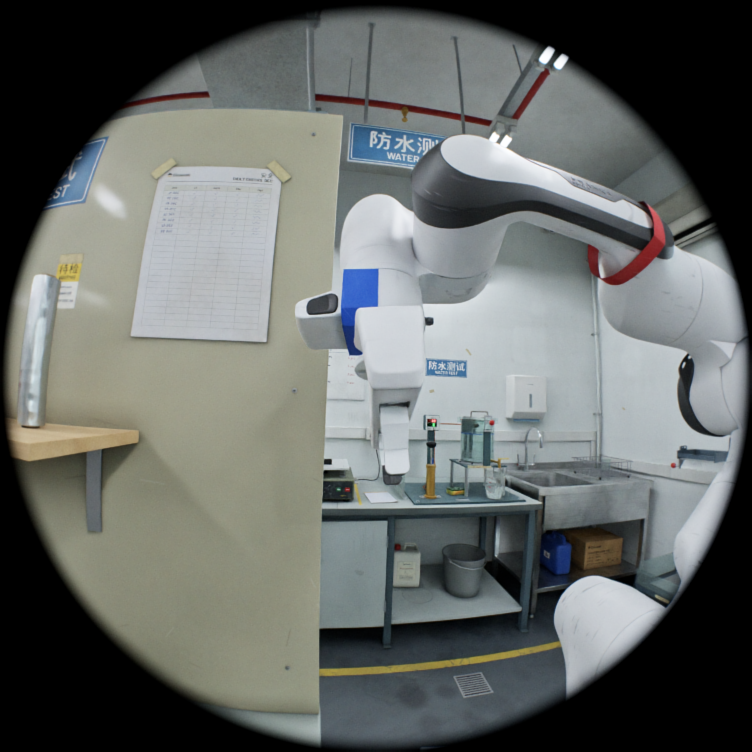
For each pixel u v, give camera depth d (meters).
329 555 1.627
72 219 0.462
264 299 0.493
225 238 0.494
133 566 0.435
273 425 0.482
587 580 0.349
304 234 0.512
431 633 1.745
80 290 0.457
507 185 0.251
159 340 0.469
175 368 0.469
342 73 1.682
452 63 1.580
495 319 2.624
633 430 2.318
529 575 1.769
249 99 1.128
